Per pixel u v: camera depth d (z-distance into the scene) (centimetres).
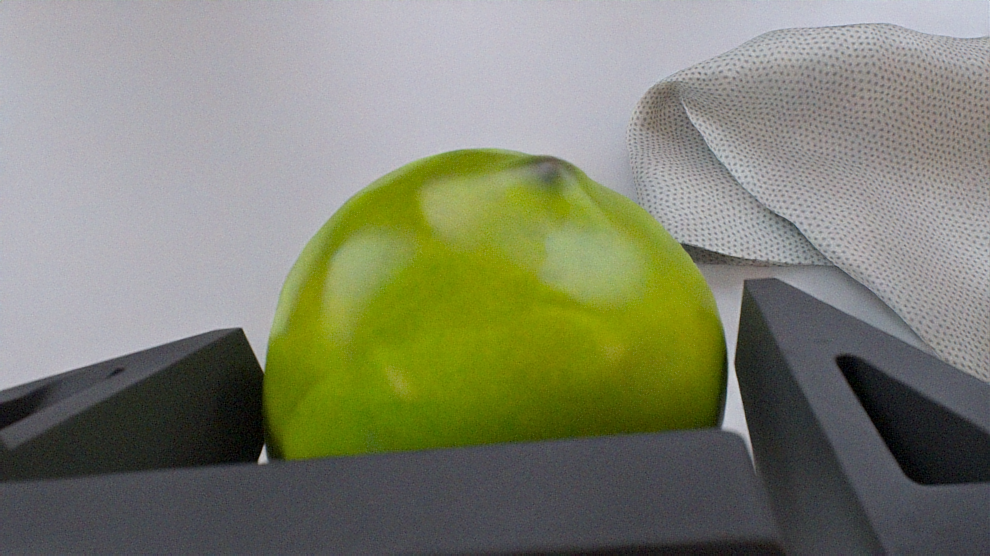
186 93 26.2
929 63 22.1
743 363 9.4
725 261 21.5
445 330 7.2
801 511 7.7
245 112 25.6
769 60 22.3
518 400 7.0
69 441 6.1
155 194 23.5
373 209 8.3
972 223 22.1
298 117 25.4
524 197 8.2
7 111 25.8
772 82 22.4
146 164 24.2
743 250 21.2
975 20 27.8
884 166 22.5
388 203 8.3
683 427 7.7
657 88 23.7
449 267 7.4
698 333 8.1
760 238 21.6
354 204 8.7
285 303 8.5
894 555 5.7
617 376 7.2
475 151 9.3
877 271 19.8
